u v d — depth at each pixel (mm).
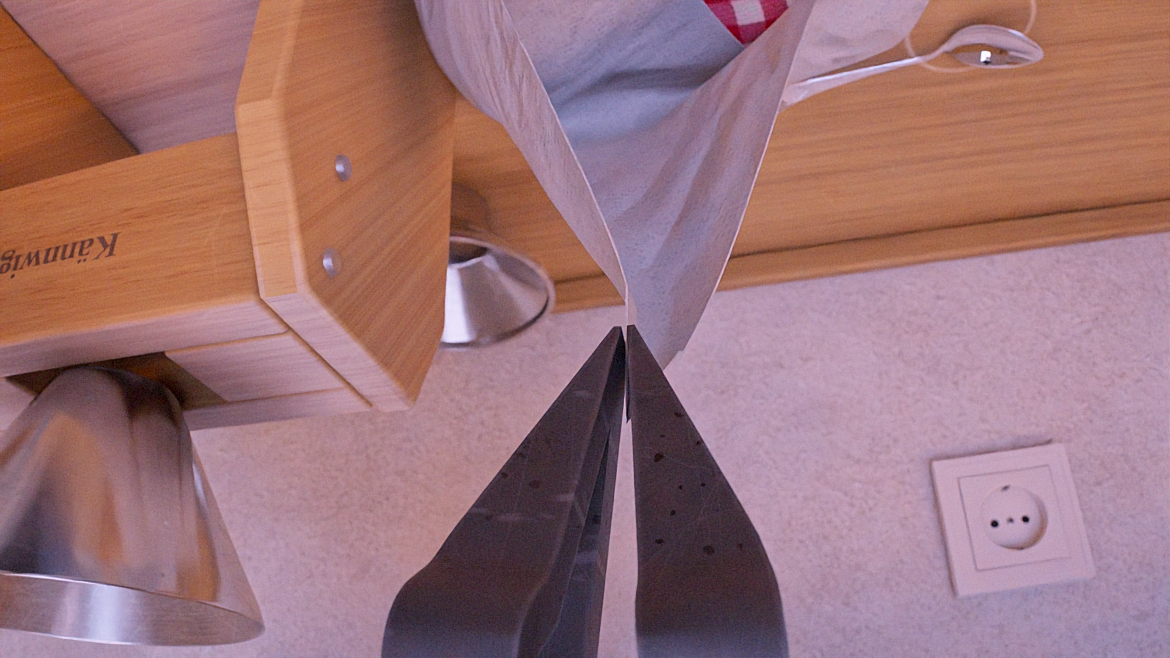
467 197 512
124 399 263
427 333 332
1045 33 416
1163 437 492
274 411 309
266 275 239
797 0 261
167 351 267
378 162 303
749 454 545
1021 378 528
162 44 379
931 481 513
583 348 602
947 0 398
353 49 290
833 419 543
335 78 273
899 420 534
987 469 499
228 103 418
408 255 322
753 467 540
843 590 496
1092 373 519
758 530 522
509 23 212
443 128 386
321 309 248
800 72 339
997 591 470
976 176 523
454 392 607
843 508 517
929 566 491
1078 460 498
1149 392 506
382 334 287
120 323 249
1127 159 509
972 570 475
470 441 588
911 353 552
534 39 322
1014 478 491
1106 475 490
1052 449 495
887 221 565
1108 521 478
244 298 242
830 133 485
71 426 246
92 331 251
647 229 233
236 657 550
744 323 585
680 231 220
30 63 363
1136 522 474
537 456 145
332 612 552
